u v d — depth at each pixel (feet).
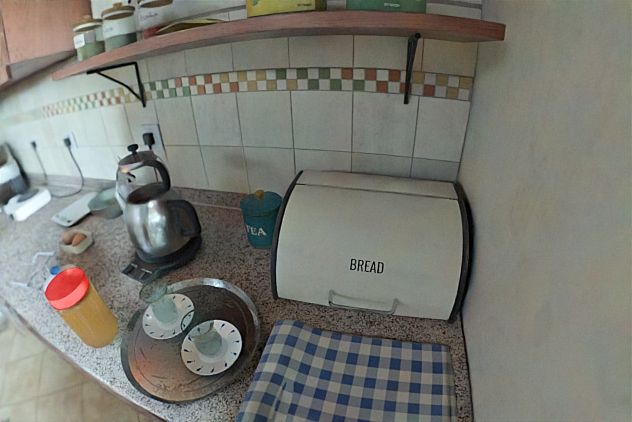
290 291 1.688
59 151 3.060
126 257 2.038
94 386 3.231
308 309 1.684
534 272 0.858
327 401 1.154
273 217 2.071
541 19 0.793
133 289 1.741
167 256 1.893
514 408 0.746
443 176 2.142
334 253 1.597
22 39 1.308
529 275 0.890
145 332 1.431
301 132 2.211
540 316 0.761
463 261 1.455
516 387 0.783
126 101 2.382
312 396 1.177
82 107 2.546
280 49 1.890
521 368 0.791
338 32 1.470
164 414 1.032
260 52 1.927
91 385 3.230
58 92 2.507
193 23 1.358
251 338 1.472
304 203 1.753
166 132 2.480
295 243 1.645
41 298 1.516
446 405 1.088
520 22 0.973
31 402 2.566
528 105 0.978
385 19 1.058
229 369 1.290
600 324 0.474
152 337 1.408
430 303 1.510
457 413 1.062
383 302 1.571
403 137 2.056
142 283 1.774
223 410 1.100
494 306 1.152
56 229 2.340
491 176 1.399
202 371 1.229
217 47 1.957
